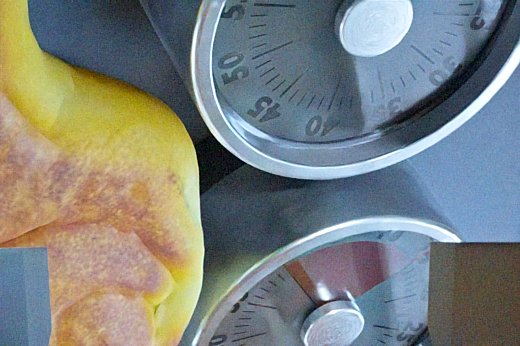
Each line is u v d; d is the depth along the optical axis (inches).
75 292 8.73
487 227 13.14
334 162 9.29
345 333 10.77
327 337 10.71
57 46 9.57
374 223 9.86
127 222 8.70
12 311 4.69
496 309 4.42
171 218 8.84
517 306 4.22
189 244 9.06
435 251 5.32
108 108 8.35
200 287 9.50
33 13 9.30
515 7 9.12
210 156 10.58
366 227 9.86
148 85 10.16
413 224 10.05
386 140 9.48
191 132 10.68
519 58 9.23
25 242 8.39
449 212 12.73
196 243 9.13
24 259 4.83
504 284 4.33
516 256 4.20
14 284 4.70
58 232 8.51
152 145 8.51
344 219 9.78
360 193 10.04
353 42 8.58
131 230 8.79
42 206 8.24
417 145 9.44
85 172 8.25
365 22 8.50
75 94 8.24
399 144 9.44
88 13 9.48
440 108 9.50
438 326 5.26
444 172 12.28
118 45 9.78
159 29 8.80
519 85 11.86
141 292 9.06
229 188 10.28
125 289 8.97
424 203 10.35
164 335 9.48
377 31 8.59
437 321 5.29
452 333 4.93
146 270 8.99
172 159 8.65
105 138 8.27
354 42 8.58
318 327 10.57
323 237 9.74
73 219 8.51
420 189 10.59
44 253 5.34
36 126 7.93
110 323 9.02
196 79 8.20
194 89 8.27
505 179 12.72
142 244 8.92
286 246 9.69
